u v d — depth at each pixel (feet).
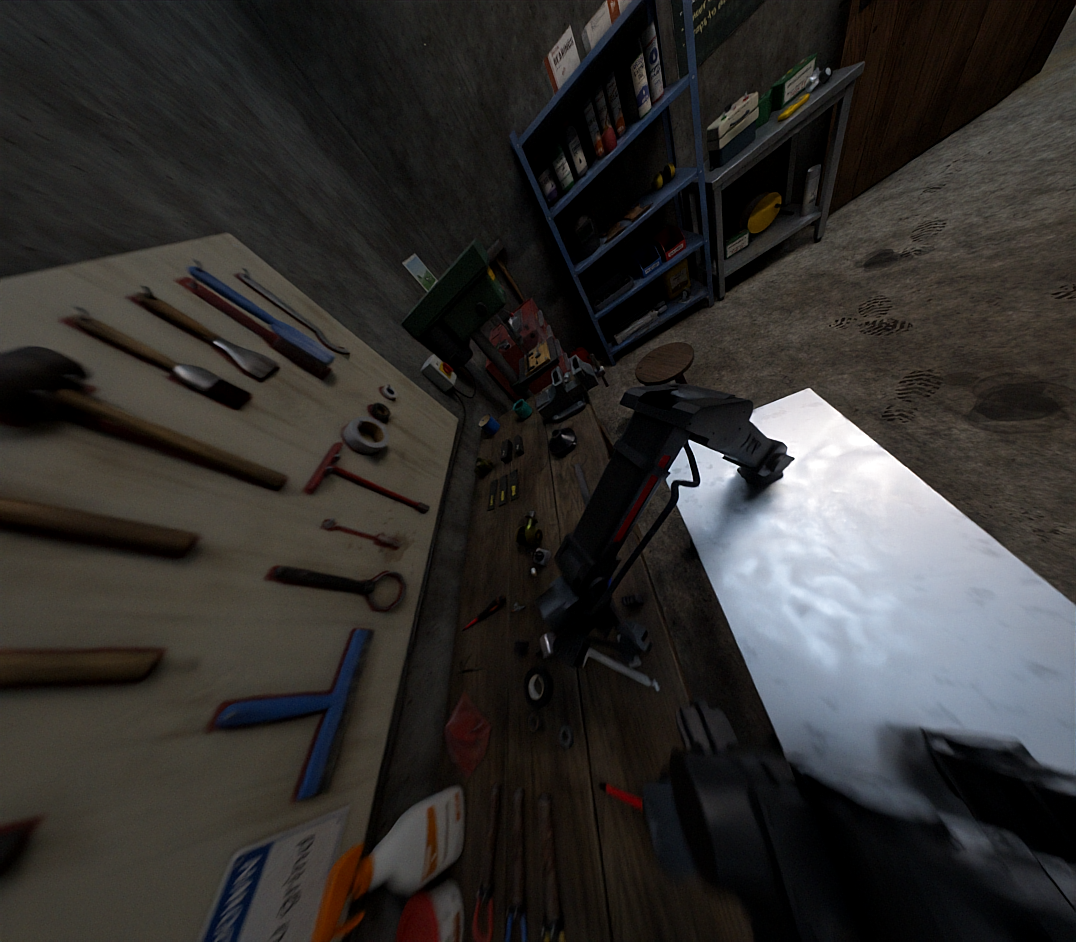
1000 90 4.872
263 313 2.077
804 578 1.328
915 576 1.134
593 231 5.623
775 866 0.473
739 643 1.347
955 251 4.178
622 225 5.769
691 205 6.054
